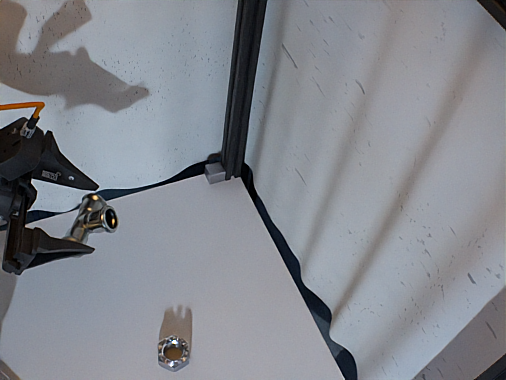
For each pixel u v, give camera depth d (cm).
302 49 78.4
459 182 57.0
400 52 58.8
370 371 85.2
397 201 69.0
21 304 92.1
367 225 78.1
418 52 56.4
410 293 72.1
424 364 71.3
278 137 94.3
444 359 67.3
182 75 92.5
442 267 63.8
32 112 83.0
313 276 96.4
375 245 76.0
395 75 60.8
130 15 78.1
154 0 77.8
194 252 101.6
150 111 94.1
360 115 70.1
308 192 90.3
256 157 107.7
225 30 89.4
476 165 54.1
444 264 63.4
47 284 94.8
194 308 95.6
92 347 89.6
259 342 93.4
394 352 76.3
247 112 97.8
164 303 95.5
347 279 88.7
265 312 96.5
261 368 90.9
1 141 54.5
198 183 110.0
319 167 84.6
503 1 39.1
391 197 71.0
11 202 58.4
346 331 90.4
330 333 94.6
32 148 53.6
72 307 93.0
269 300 97.9
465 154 54.6
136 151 100.2
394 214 69.2
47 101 82.9
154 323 93.2
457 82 53.4
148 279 97.6
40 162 64.7
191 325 93.8
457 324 62.3
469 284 57.9
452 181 57.7
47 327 90.5
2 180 57.2
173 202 107.0
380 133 67.0
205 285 98.2
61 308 92.7
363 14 63.3
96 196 68.7
